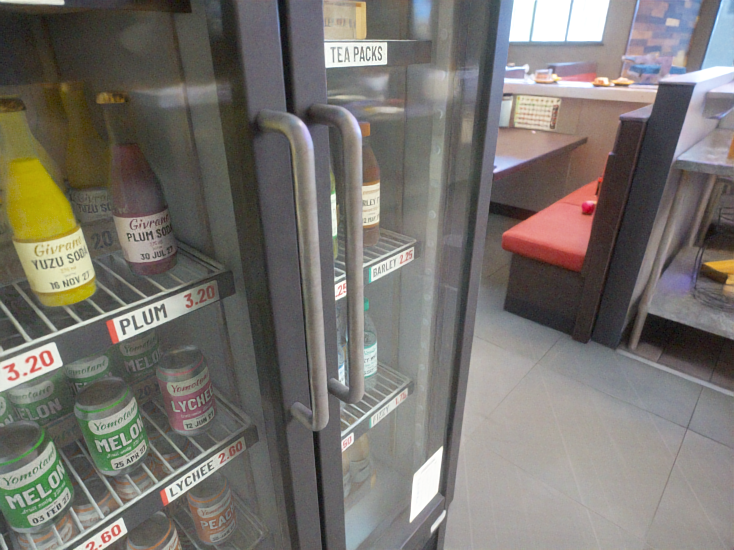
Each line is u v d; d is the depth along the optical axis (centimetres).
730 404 187.6
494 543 135.9
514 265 240.2
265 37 38.2
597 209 199.6
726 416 181.7
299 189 39.4
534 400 190.0
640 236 196.3
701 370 207.1
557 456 164.4
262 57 38.6
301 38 40.8
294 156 38.2
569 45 690.5
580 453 165.5
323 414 51.2
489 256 317.3
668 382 199.8
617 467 160.1
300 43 40.9
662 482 154.6
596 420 179.9
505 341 227.5
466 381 95.8
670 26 774.8
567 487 153.0
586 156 325.8
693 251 263.2
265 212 43.7
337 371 60.4
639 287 214.9
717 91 185.0
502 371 206.7
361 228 46.2
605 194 195.3
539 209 362.7
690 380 200.9
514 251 235.8
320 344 47.0
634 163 185.9
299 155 38.0
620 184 190.1
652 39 721.0
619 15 636.3
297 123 37.7
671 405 187.2
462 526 140.7
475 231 77.9
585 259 210.7
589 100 312.3
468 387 197.3
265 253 45.3
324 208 49.4
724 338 229.5
